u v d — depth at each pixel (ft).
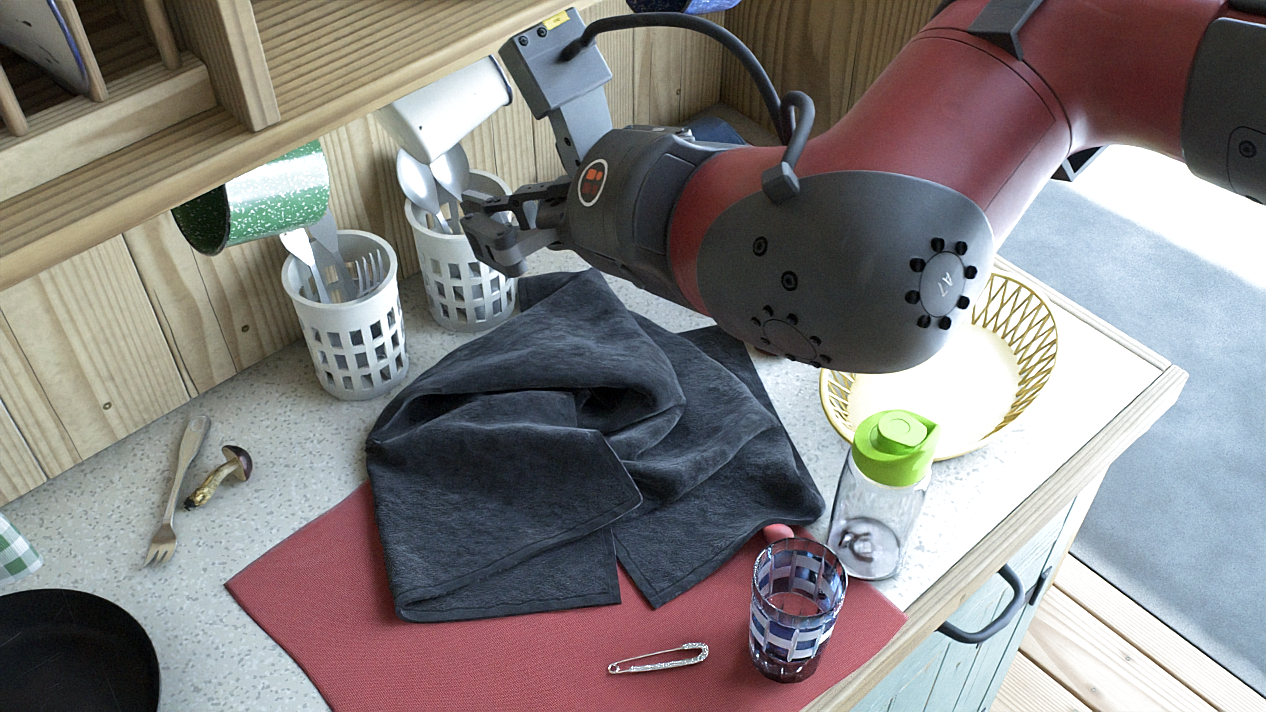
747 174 1.725
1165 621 6.602
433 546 3.348
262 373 3.811
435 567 3.299
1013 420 3.485
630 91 4.349
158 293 3.419
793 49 4.300
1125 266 8.464
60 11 2.010
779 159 1.710
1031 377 3.712
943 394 3.739
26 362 3.247
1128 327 8.072
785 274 1.590
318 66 2.379
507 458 3.438
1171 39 1.537
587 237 1.874
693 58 4.492
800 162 1.665
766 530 3.323
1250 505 7.111
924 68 1.646
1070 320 3.970
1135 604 6.671
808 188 1.598
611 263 2.036
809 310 1.583
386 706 3.061
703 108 4.712
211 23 2.097
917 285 1.533
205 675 3.120
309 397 3.745
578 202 1.877
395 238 3.947
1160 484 7.212
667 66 4.414
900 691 3.997
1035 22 1.625
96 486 3.518
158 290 3.413
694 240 1.758
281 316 3.794
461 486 3.475
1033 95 1.619
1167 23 1.542
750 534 3.326
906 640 3.197
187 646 3.175
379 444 3.519
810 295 1.572
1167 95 1.560
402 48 2.420
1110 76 1.613
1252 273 8.419
